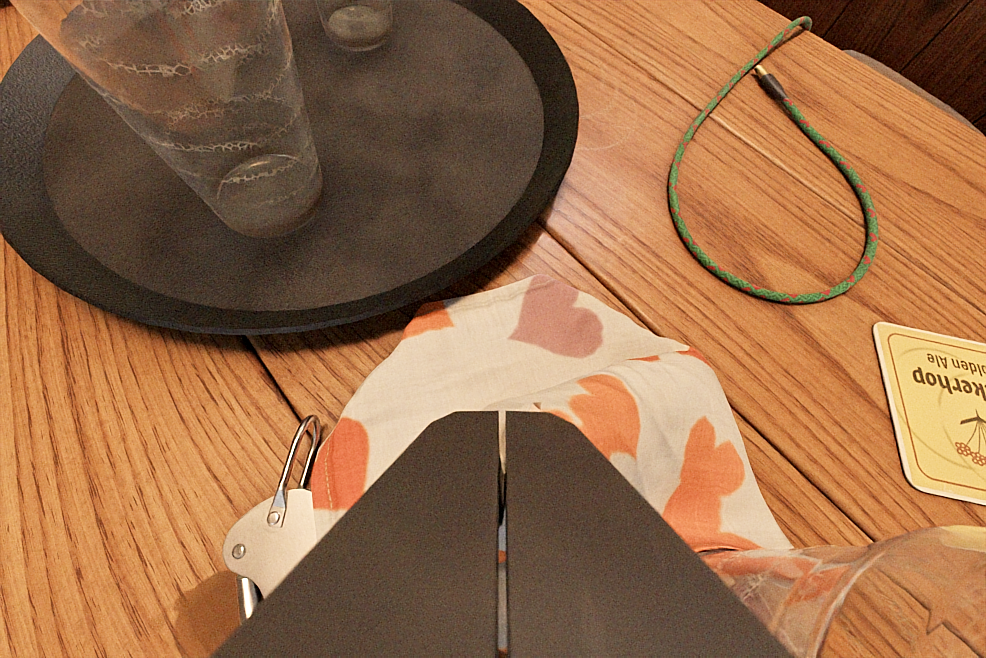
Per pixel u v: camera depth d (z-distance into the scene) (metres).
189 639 0.160
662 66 0.340
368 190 0.255
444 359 0.214
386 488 0.073
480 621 0.051
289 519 0.164
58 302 0.215
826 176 0.298
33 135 0.249
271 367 0.210
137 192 0.243
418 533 0.064
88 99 0.271
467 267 0.216
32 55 0.263
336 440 0.186
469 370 0.215
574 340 0.222
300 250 0.234
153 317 0.192
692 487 0.172
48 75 0.267
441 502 0.070
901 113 0.336
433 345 0.215
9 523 0.172
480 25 0.337
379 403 0.197
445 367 0.213
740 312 0.244
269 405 0.201
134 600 0.164
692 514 0.171
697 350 0.220
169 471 0.185
